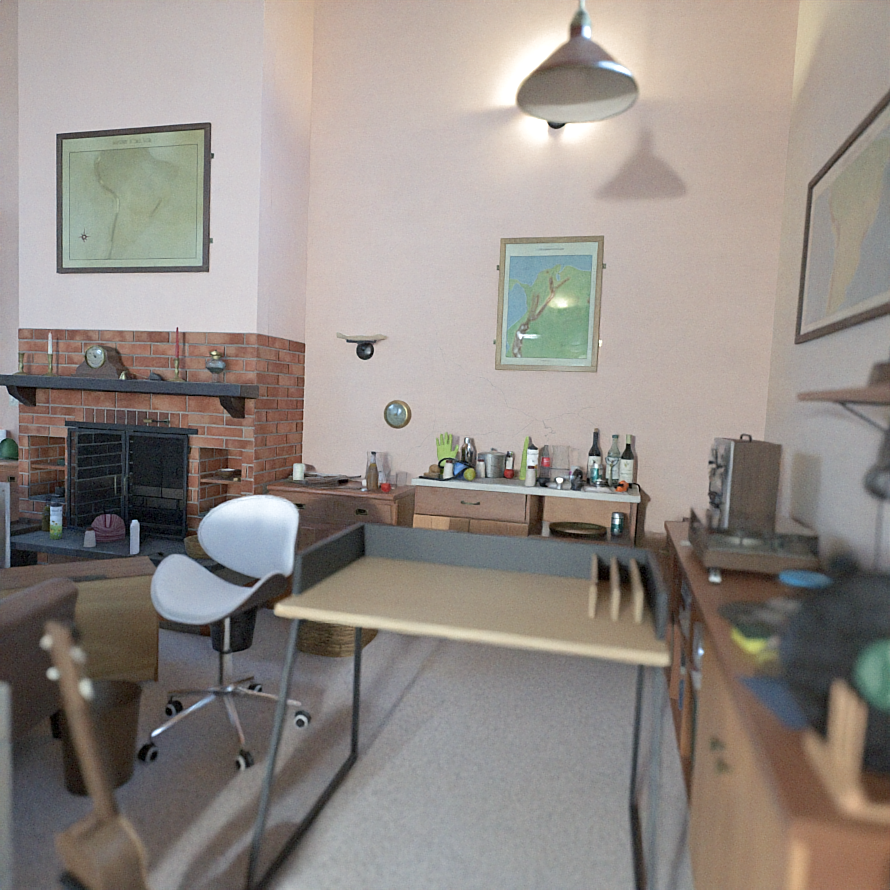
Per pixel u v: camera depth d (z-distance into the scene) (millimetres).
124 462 3956
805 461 2814
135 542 3581
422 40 3979
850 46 2570
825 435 2568
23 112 4040
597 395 3842
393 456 4188
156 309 3883
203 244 3747
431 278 4054
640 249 3732
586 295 3814
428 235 4042
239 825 1987
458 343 4035
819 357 2711
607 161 3749
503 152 3896
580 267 3813
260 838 1685
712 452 2989
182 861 1825
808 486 2748
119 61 3845
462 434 4063
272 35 3691
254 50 3623
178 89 3757
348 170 4149
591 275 3800
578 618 1736
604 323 3807
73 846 1255
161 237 3833
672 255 3691
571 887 1794
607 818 2102
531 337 3909
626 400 3802
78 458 4047
